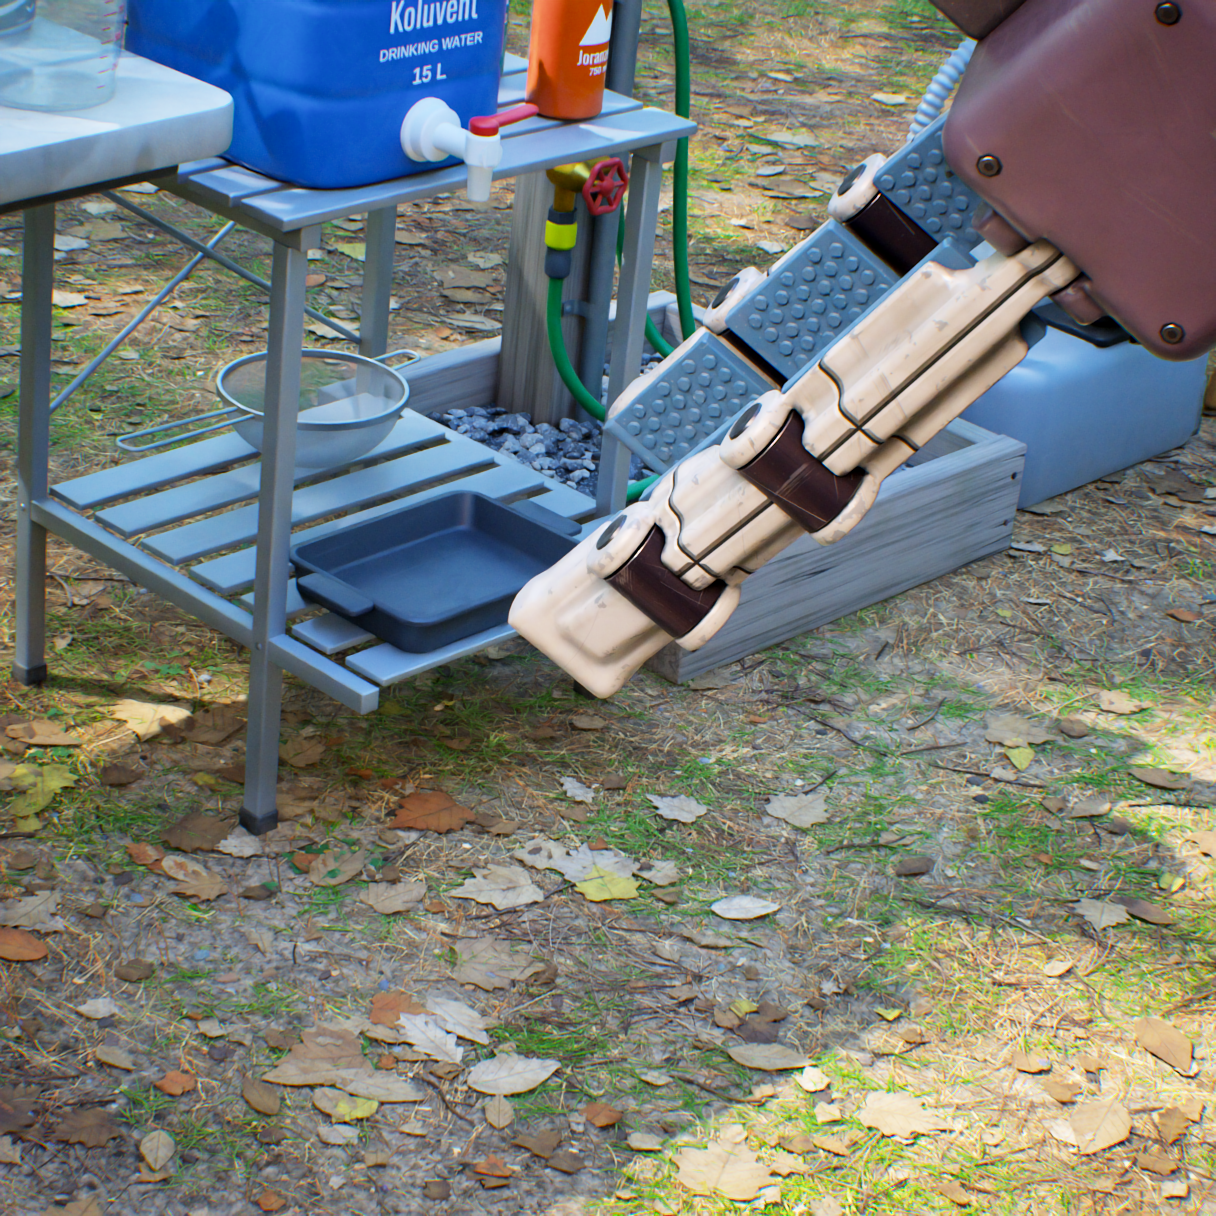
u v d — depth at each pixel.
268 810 2.903
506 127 2.883
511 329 3.647
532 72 2.912
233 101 2.509
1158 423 3.893
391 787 3.004
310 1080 2.554
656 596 0.573
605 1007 2.698
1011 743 3.200
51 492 3.040
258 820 2.896
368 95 2.650
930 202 0.603
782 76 5.285
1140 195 0.493
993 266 0.521
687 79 3.532
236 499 3.060
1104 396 3.769
